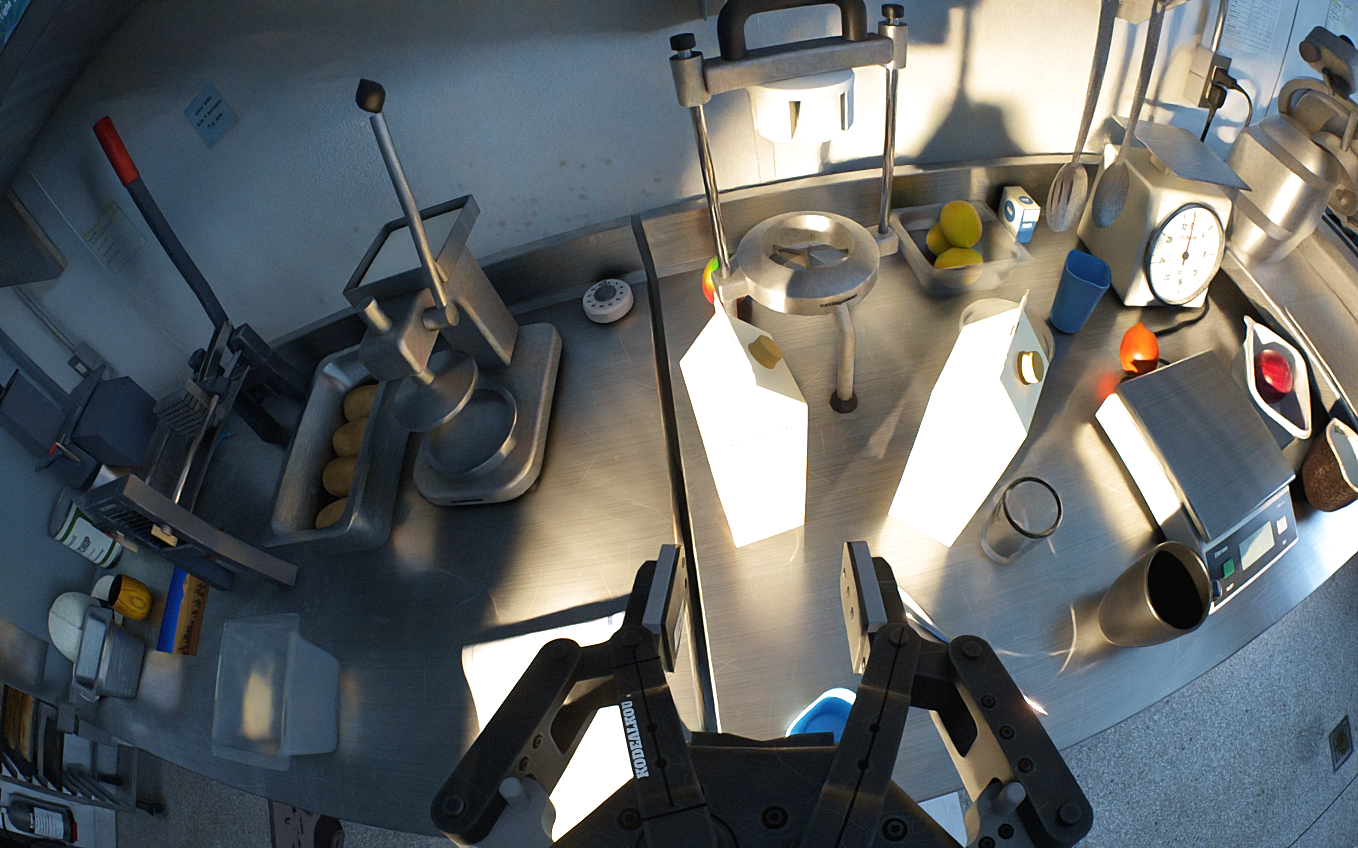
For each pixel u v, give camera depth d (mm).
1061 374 541
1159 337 536
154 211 446
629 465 587
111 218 473
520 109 569
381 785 411
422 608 527
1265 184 420
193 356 584
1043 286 625
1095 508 443
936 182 673
